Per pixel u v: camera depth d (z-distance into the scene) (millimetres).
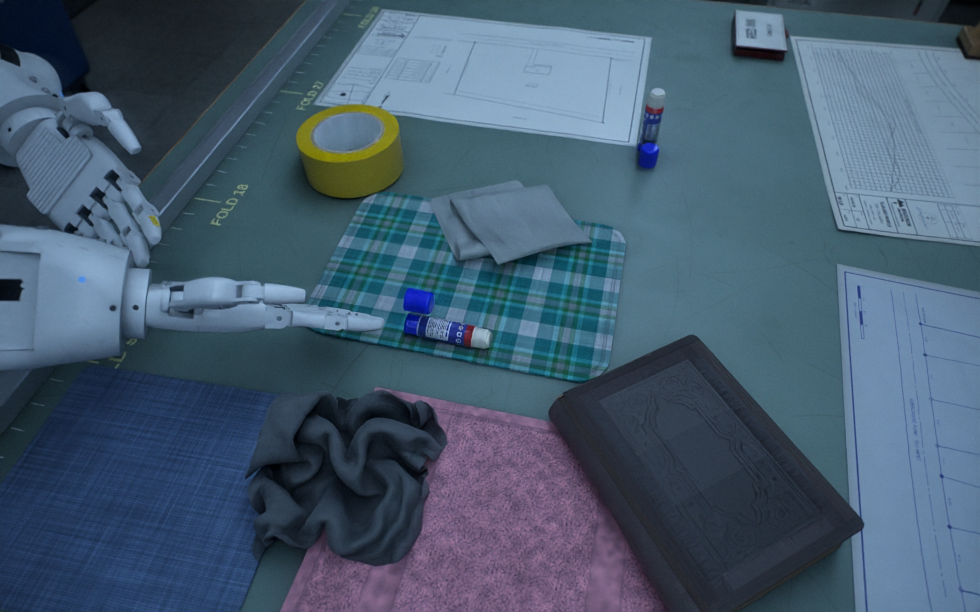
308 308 539
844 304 624
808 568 465
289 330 607
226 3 2964
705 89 870
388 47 946
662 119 825
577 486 501
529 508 490
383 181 725
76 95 506
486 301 625
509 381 569
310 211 715
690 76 891
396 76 894
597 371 571
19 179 2148
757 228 694
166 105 2427
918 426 538
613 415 496
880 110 835
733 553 429
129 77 2556
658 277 649
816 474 465
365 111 752
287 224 701
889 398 555
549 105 846
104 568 465
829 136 799
